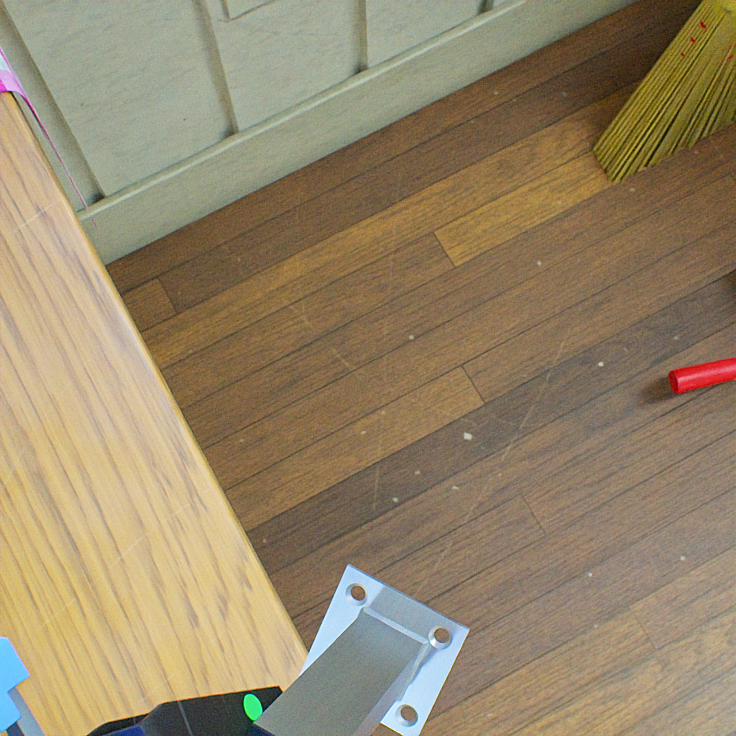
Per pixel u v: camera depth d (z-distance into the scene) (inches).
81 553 20.08
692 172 60.88
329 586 54.98
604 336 58.33
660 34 63.37
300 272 59.74
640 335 58.30
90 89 47.44
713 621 54.08
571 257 59.63
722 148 61.25
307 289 59.45
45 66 44.78
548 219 60.29
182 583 19.88
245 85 52.88
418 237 60.16
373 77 56.88
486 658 53.83
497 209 60.52
